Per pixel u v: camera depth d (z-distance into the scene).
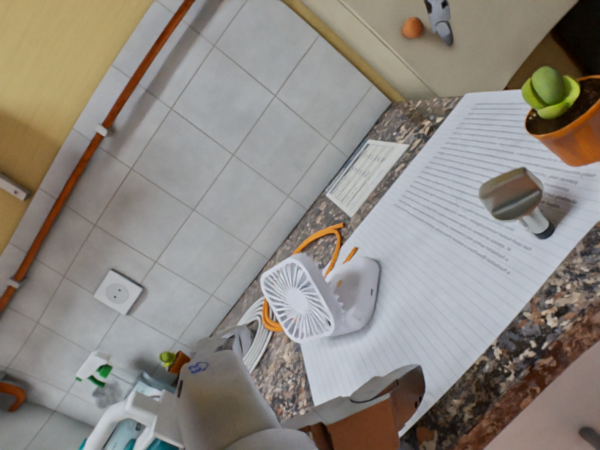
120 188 0.709
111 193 0.710
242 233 0.773
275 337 0.537
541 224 0.241
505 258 0.272
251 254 0.790
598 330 0.205
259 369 0.518
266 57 0.676
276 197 0.759
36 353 0.789
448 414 0.233
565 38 0.730
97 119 0.665
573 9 0.675
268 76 0.686
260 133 0.716
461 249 0.320
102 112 0.663
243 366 0.172
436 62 0.593
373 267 0.399
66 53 0.631
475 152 0.388
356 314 0.366
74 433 0.827
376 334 0.348
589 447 0.263
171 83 0.666
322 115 0.722
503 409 0.214
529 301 0.232
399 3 0.556
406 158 0.526
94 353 0.740
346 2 0.546
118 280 0.755
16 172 0.679
